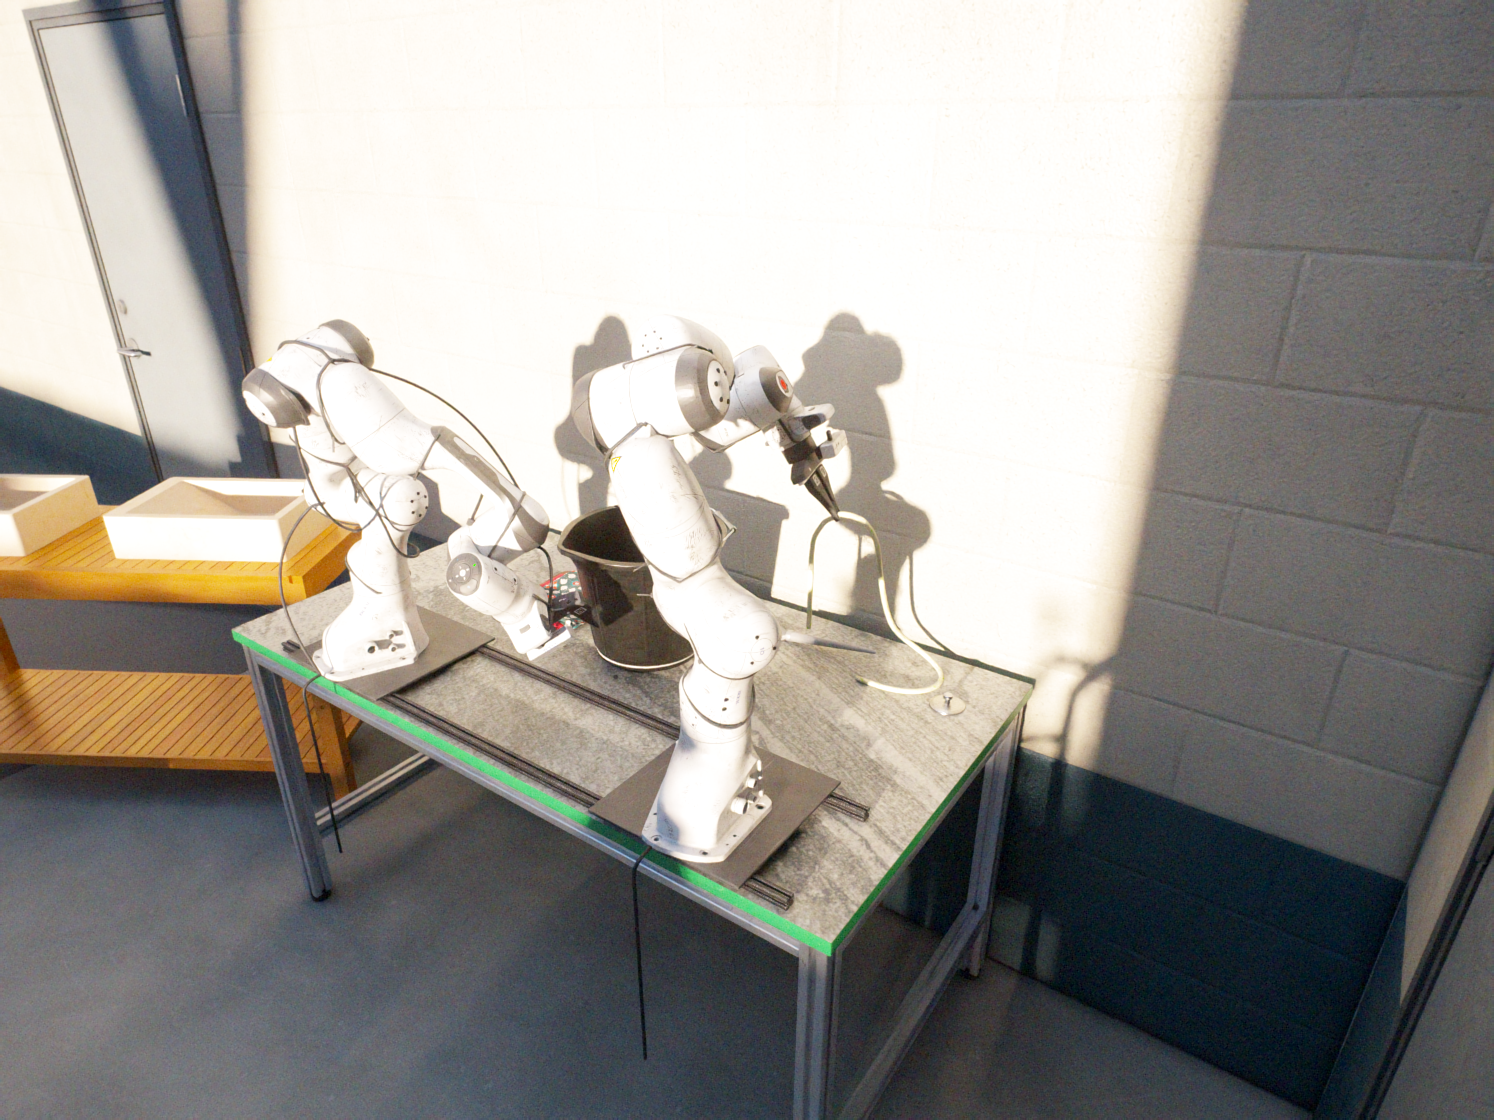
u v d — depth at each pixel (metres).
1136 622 1.730
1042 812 1.996
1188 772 1.774
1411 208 1.295
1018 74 1.521
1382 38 1.251
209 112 2.852
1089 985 2.085
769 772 1.563
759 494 2.137
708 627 1.283
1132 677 1.772
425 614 2.071
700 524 1.233
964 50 1.556
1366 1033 1.584
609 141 2.034
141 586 2.375
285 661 1.958
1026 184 1.573
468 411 2.637
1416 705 1.509
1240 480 1.542
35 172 3.661
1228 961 1.865
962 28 1.546
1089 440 1.662
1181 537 1.629
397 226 2.535
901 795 1.551
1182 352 1.525
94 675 3.005
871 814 1.508
